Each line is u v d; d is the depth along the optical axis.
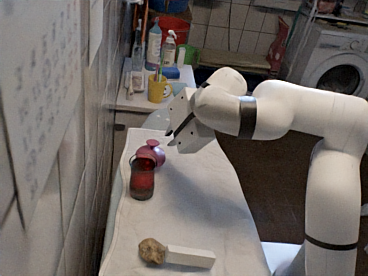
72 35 0.350
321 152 0.581
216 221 0.759
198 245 0.699
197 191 0.833
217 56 2.783
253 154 2.500
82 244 0.634
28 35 0.214
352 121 0.529
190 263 0.628
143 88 1.358
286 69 2.874
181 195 0.814
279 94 0.562
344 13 2.550
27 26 0.211
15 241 0.233
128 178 0.837
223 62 2.713
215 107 0.571
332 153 0.563
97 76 0.612
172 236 0.709
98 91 0.658
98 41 0.566
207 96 0.583
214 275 0.646
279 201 2.114
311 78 2.562
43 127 0.272
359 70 2.526
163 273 0.635
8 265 0.223
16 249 0.237
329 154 0.563
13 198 0.225
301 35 2.664
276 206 2.073
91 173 0.669
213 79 0.609
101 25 0.585
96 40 0.539
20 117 0.214
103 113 0.802
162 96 1.274
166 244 0.690
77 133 0.451
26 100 0.223
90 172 0.650
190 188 0.838
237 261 0.677
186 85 1.398
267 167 2.390
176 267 0.649
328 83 2.872
